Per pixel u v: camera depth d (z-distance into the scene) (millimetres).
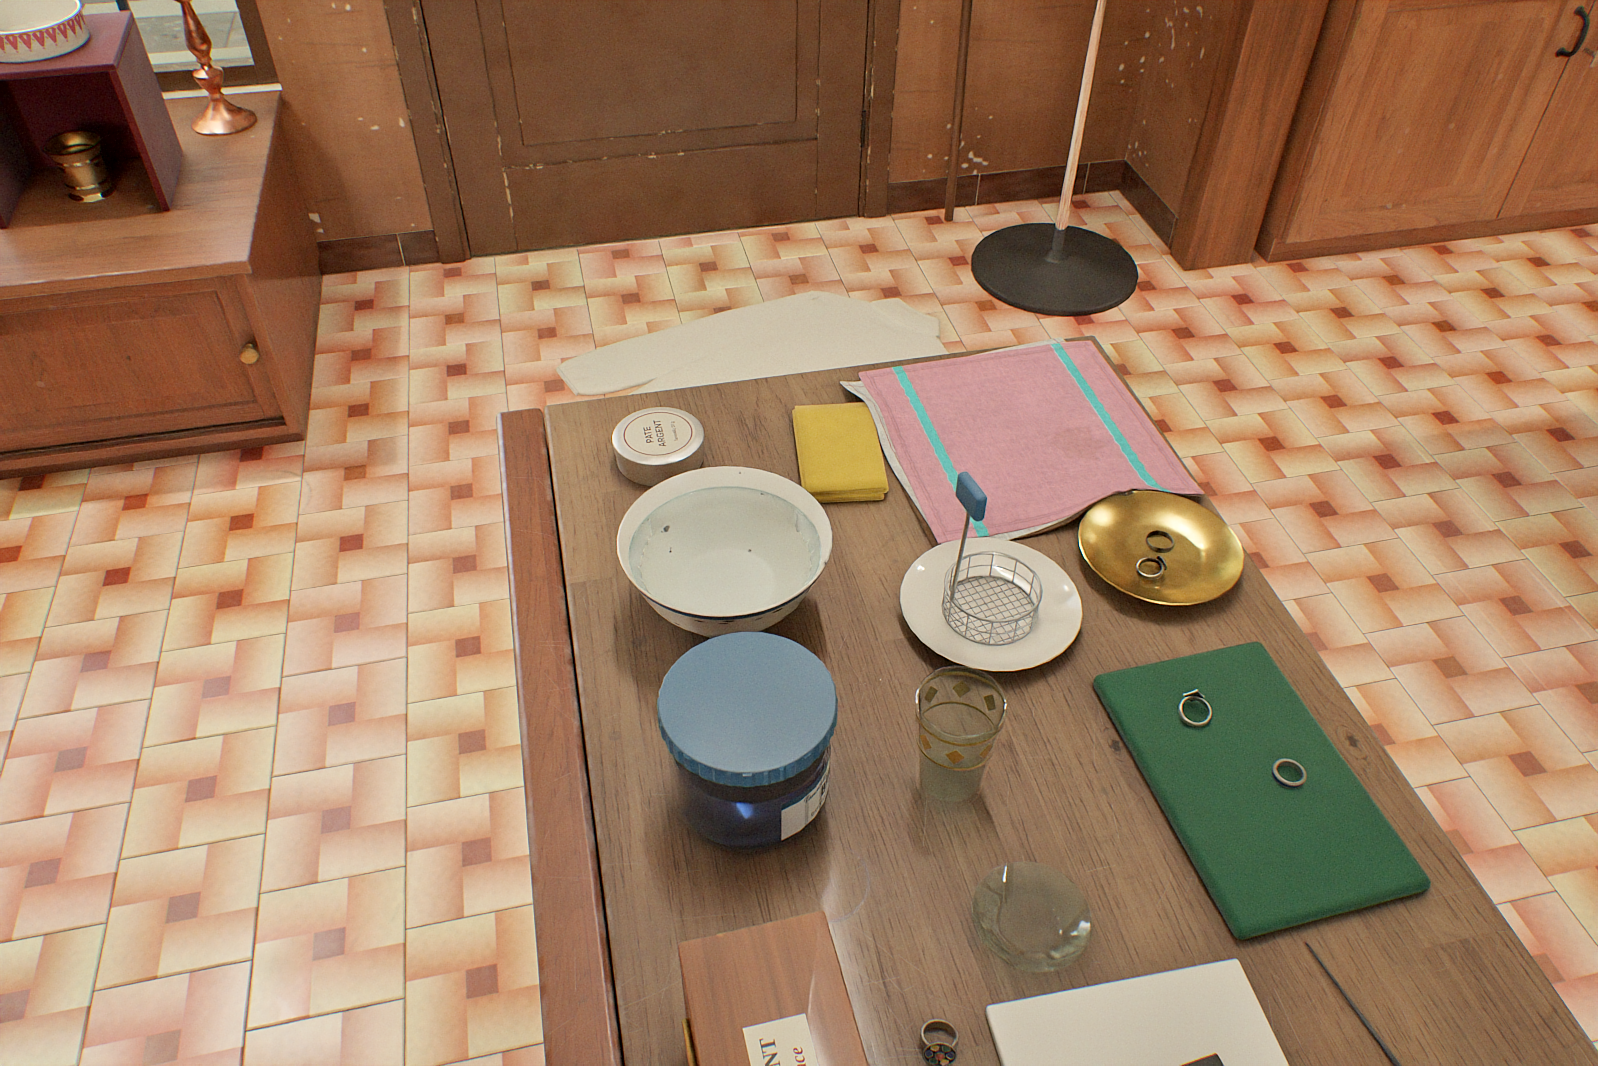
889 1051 656
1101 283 2837
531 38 2616
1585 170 2926
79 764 1857
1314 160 2721
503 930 1668
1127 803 772
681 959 590
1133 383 2600
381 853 1752
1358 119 2680
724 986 581
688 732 696
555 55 2652
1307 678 849
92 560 2174
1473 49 2620
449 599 2116
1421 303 2841
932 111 2943
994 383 1089
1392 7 2505
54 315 2104
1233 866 727
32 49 1988
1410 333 2750
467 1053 1545
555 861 737
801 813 730
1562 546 2249
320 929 1665
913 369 1103
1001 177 3109
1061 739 808
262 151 2361
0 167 2152
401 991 1603
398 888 1712
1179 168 2899
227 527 2241
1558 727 1944
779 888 726
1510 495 2351
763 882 728
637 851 743
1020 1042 652
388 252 2866
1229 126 2678
